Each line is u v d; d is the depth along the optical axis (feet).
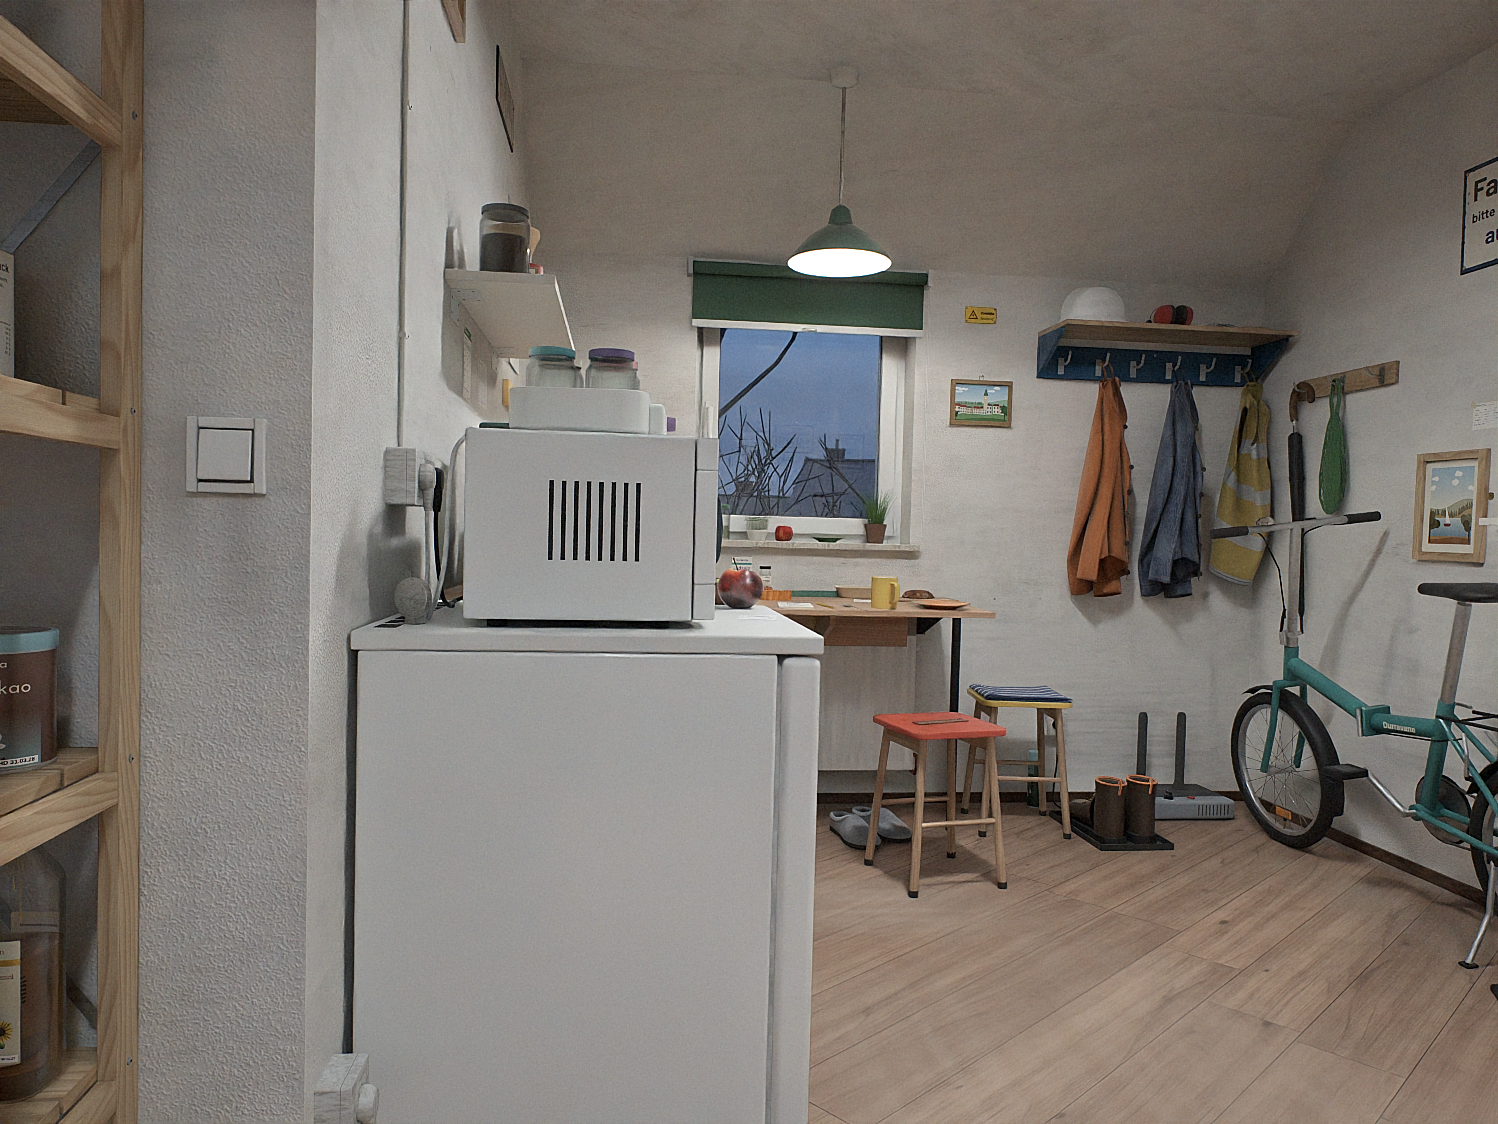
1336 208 11.433
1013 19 9.142
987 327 12.292
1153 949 8.097
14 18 3.438
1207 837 11.221
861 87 10.552
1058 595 12.514
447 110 6.114
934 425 12.259
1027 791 12.354
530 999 4.245
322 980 3.871
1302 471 11.755
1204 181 11.565
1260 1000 7.231
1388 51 9.558
